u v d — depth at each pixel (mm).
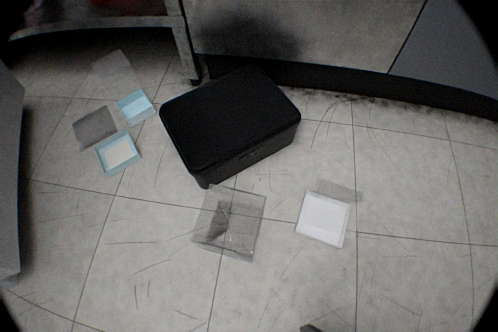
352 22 467
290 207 566
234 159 526
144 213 569
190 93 587
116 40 864
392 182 586
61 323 463
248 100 573
